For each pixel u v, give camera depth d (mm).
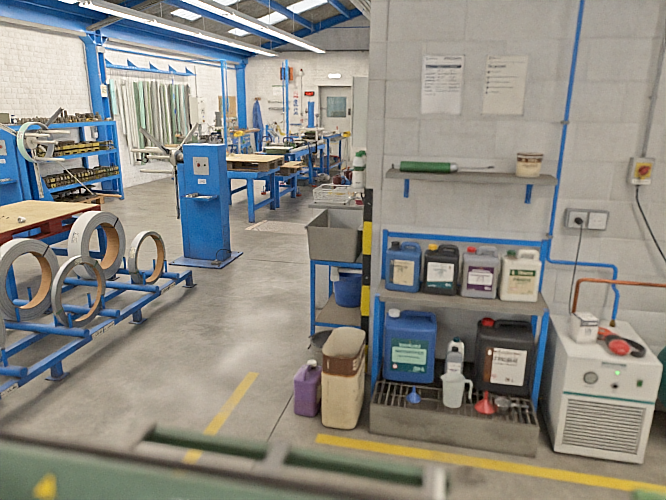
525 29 2564
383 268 3001
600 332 2570
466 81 2689
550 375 2742
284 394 3050
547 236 2758
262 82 15167
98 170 8219
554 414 2594
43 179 7144
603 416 2449
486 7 2575
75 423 2758
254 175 7142
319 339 3203
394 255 2778
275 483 861
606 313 2856
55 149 7269
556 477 2402
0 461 922
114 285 4270
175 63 11576
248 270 5278
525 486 2342
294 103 15126
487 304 2661
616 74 2531
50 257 3778
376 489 2312
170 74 11404
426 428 2615
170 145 10238
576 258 2657
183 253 5837
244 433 2689
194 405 2931
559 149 2680
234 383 3163
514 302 2692
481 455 2544
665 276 2738
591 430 2512
